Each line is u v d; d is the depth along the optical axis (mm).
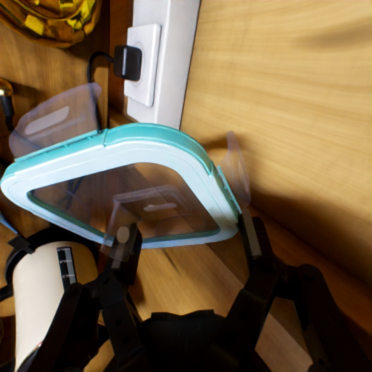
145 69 260
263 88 188
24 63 330
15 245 407
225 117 228
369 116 131
